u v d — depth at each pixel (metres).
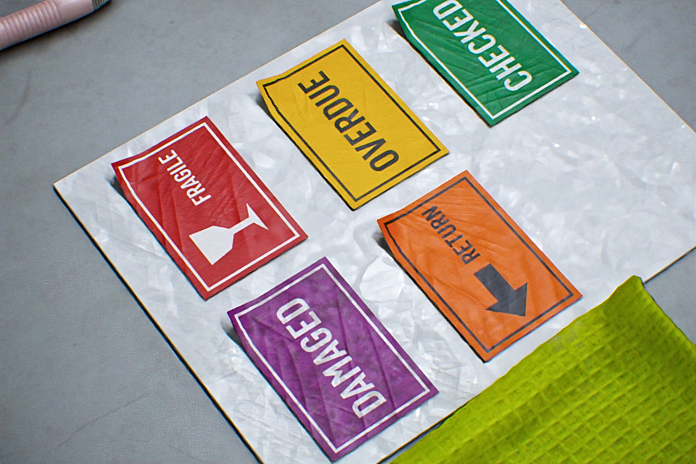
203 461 0.476
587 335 0.479
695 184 0.530
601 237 0.518
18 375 0.491
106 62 0.557
